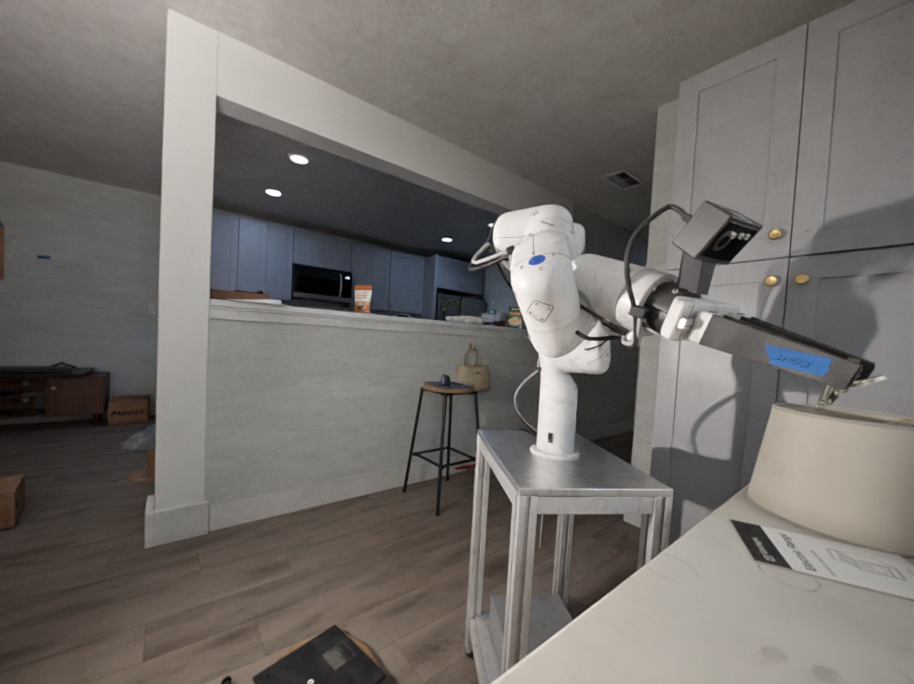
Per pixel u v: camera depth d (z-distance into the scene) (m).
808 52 1.128
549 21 1.544
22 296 3.352
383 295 5.320
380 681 1.031
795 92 1.152
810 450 0.627
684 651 0.351
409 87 2.008
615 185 3.058
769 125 1.208
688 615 0.400
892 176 0.994
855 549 0.554
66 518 1.828
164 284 1.630
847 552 0.544
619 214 3.732
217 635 1.188
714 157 1.333
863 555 0.538
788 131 1.165
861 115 1.041
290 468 2.028
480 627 1.103
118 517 1.870
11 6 1.589
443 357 2.646
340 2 1.507
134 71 1.983
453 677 1.089
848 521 0.577
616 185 3.057
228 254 4.086
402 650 1.175
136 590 1.365
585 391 3.860
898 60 0.986
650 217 0.382
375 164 2.317
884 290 1.003
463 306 5.726
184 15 1.606
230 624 1.237
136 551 1.600
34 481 2.216
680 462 1.406
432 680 1.076
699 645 0.359
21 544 1.593
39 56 1.895
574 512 0.722
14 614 1.214
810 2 1.381
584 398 3.857
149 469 2.367
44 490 2.109
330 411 2.149
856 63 1.050
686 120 1.403
